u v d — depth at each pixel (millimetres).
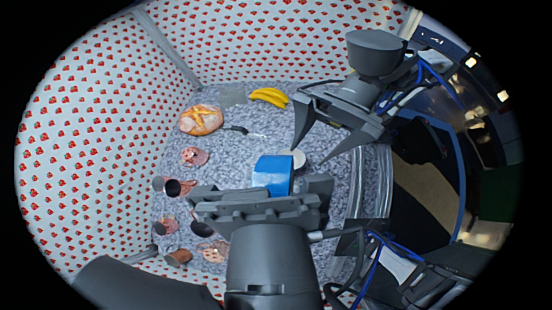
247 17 208
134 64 252
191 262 456
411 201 1070
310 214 80
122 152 377
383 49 54
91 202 239
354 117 119
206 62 489
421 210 1016
